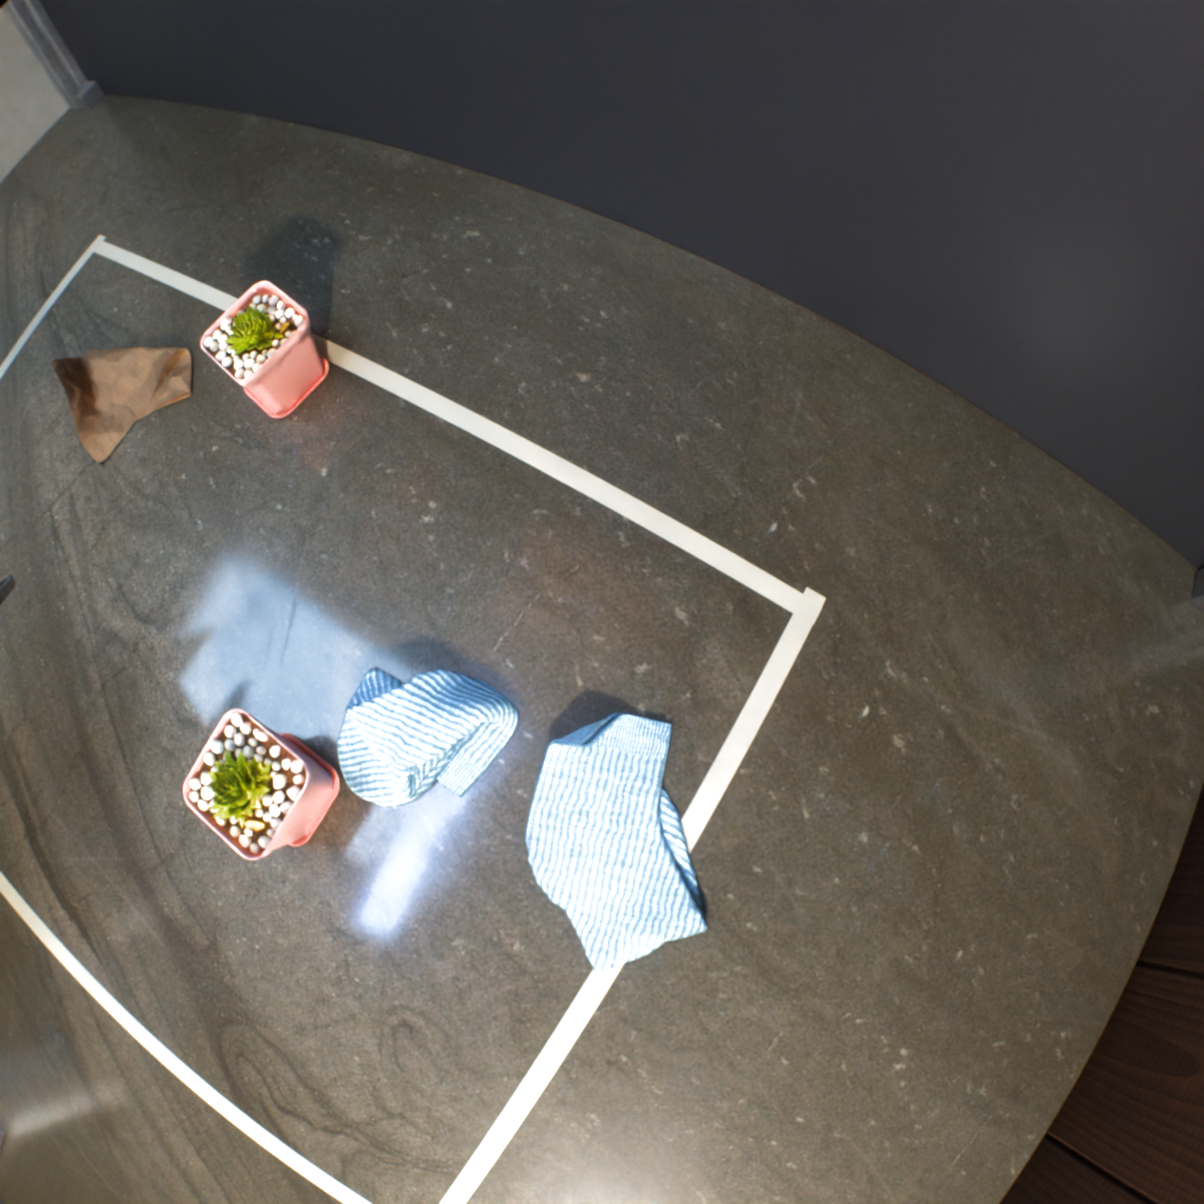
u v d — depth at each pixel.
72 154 0.739
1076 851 0.529
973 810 0.539
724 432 0.607
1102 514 0.591
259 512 0.599
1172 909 0.562
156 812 0.546
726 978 0.517
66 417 0.631
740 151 0.500
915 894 0.527
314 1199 0.474
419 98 0.599
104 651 0.576
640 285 0.641
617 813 0.536
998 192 0.400
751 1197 0.476
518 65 0.510
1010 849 0.532
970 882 0.527
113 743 0.558
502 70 0.523
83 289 0.670
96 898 0.529
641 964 0.521
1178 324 0.386
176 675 0.570
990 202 0.412
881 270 0.538
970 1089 0.489
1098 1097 0.509
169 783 0.551
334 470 0.606
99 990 0.510
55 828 0.541
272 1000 0.514
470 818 0.545
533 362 0.624
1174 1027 0.467
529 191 0.670
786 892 0.530
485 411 0.614
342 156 0.693
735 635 0.571
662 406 0.613
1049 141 0.337
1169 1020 0.479
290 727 0.560
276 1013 0.511
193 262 0.667
